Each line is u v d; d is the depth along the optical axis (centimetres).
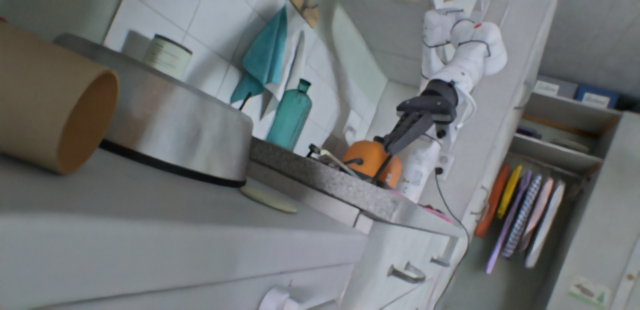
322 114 140.8
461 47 73.7
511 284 308.0
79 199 12.2
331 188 42.7
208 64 87.3
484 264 318.8
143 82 24.0
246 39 94.8
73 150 15.5
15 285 9.9
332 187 42.6
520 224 262.7
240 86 96.4
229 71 93.6
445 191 165.1
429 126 65.2
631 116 248.2
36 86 12.1
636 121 246.6
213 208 19.5
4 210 9.4
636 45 214.8
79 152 15.6
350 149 143.9
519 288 305.1
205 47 84.9
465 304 318.7
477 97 167.6
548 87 283.0
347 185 41.9
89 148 15.9
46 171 13.6
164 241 13.9
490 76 167.1
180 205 17.2
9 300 9.9
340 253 31.4
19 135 12.2
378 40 145.4
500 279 311.9
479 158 162.2
